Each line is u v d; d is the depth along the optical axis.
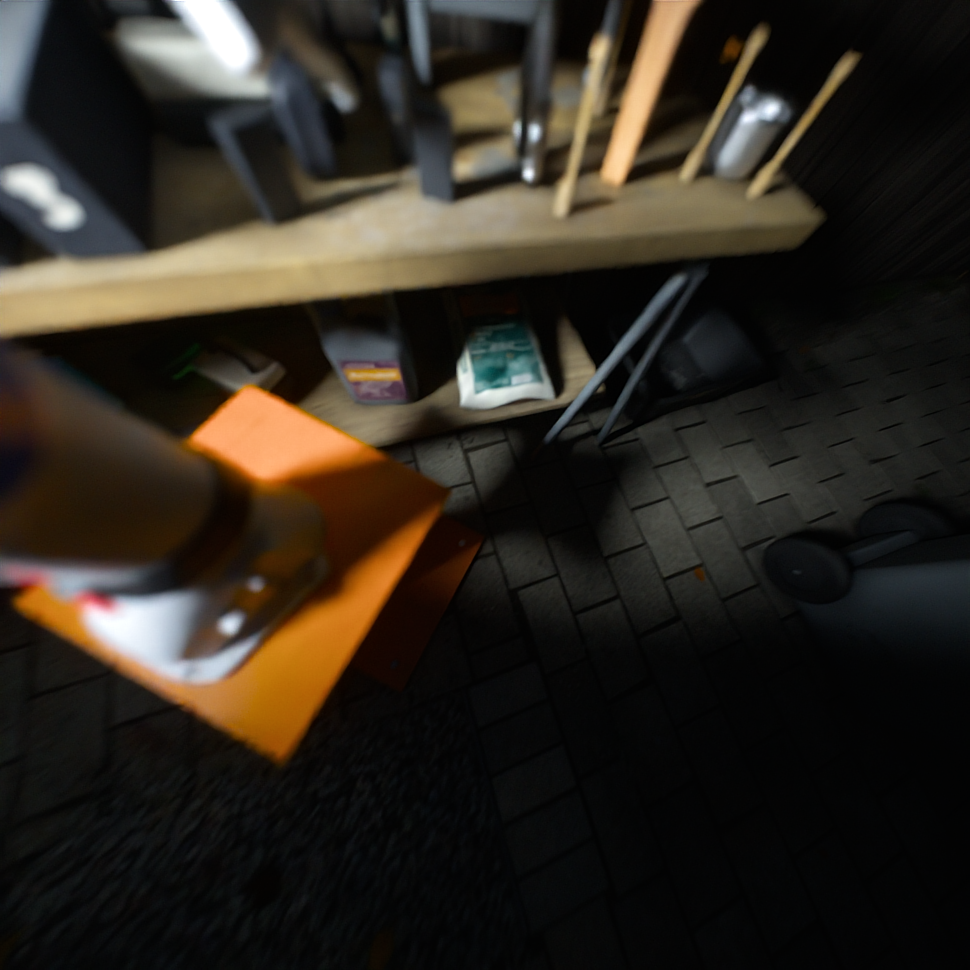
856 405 1.215
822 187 0.865
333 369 0.655
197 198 0.269
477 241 0.295
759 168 0.424
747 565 0.915
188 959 0.518
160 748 0.616
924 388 1.306
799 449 1.098
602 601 0.830
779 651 0.837
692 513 0.951
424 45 0.349
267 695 0.292
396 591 0.757
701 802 0.698
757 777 0.728
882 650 0.711
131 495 0.160
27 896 0.520
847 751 0.775
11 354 0.118
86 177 0.198
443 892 0.587
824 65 0.603
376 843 0.598
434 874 0.593
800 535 0.976
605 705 0.745
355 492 0.370
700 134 0.437
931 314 1.518
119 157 0.234
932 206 1.077
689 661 0.799
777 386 1.193
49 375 0.135
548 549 0.860
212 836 0.574
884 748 0.784
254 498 0.258
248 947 0.532
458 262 0.303
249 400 0.394
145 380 0.594
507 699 0.714
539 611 0.797
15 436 0.106
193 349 0.579
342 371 0.532
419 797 0.632
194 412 0.584
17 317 0.234
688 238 0.360
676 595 0.857
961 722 0.609
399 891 0.581
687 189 0.378
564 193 0.306
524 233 0.308
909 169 0.897
